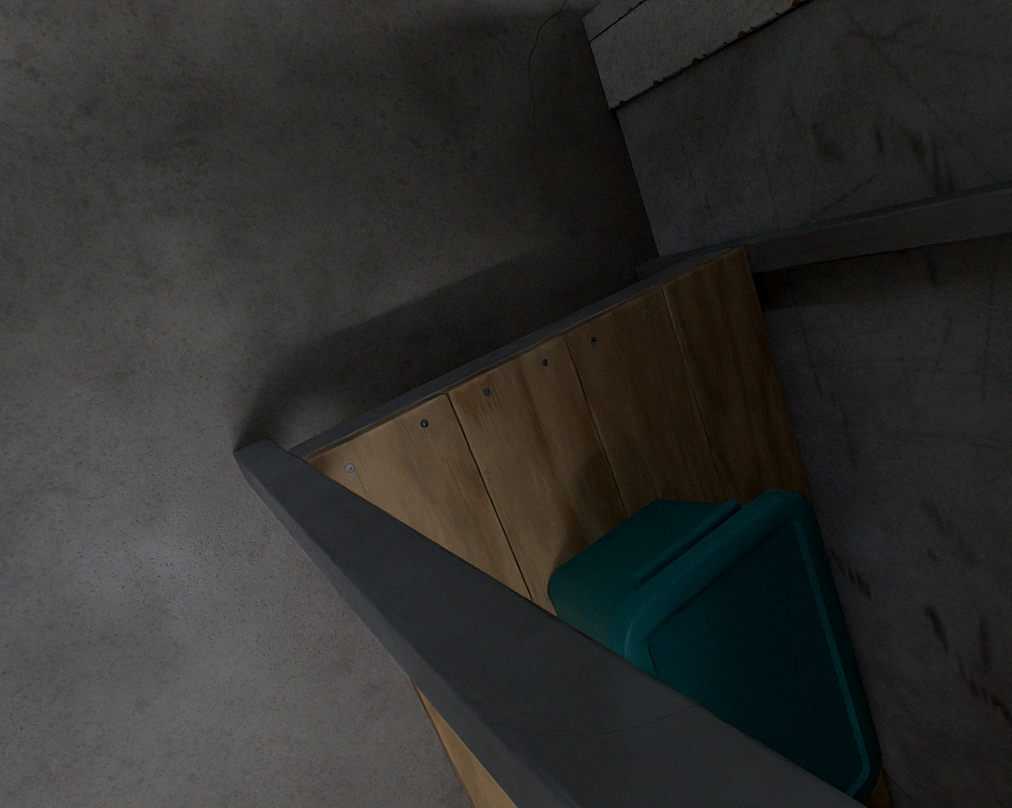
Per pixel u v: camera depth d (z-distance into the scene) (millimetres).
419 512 573
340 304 726
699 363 725
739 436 763
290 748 732
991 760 851
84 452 618
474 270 803
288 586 719
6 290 582
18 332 588
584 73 862
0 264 578
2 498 590
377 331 749
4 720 602
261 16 668
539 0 822
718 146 782
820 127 672
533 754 146
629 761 135
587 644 176
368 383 748
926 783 971
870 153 643
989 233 542
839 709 624
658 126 843
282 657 721
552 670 171
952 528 750
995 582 735
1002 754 832
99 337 618
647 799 125
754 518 542
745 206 788
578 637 180
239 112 664
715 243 850
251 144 671
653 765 132
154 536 652
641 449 692
